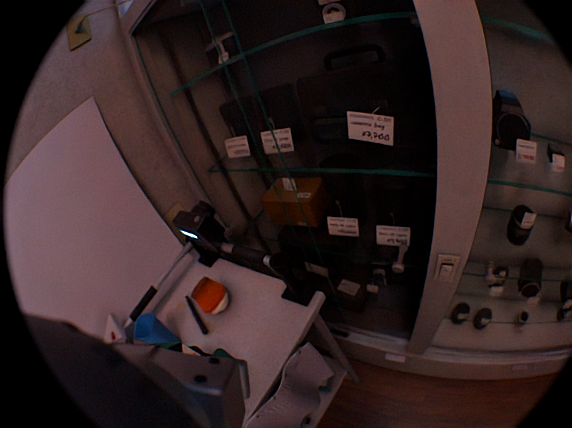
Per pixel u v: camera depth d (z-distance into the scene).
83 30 0.200
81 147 0.327
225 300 0.439
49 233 0.257
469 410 0.630
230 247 0.441
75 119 0.295
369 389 1.009
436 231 0.339
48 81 0.178
